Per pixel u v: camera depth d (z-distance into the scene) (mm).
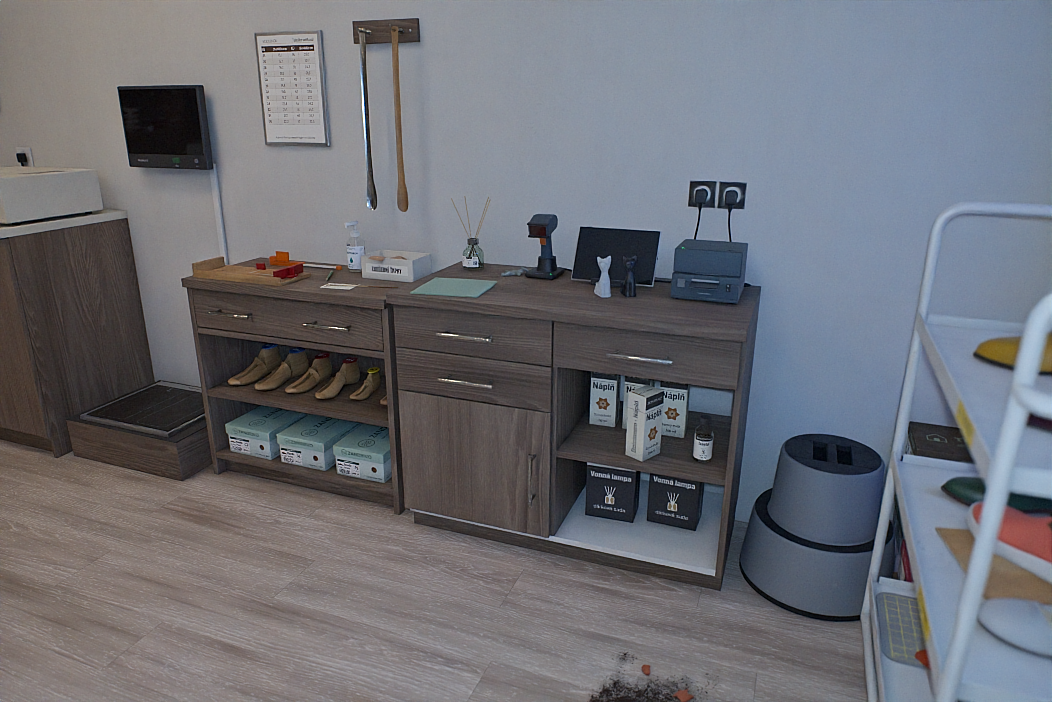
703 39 2018
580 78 2171
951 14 1797
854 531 1919
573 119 2215
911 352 1537
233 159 2714
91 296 2875
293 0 2432
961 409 1043
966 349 1338
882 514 1661
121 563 2169
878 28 1862
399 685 1717
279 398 2520
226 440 2718
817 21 1906
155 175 2873
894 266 2015
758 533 2045
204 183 2796
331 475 2509
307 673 1751
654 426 2000
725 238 2158
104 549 2237
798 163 2026
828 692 1697
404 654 1815
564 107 2214
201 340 2544
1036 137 1809
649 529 2183
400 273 2403
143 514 2433
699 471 1948
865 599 1738
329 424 2649
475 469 2153
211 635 1875
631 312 1872
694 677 1744
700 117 2082
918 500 1444
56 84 2920
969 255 1940
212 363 2606
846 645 1848
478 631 1897
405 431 2205
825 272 2085
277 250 2765
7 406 2806
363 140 2494
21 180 2572
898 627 1554
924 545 1294
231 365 2697
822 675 1749
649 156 2166
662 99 2105
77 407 2874
